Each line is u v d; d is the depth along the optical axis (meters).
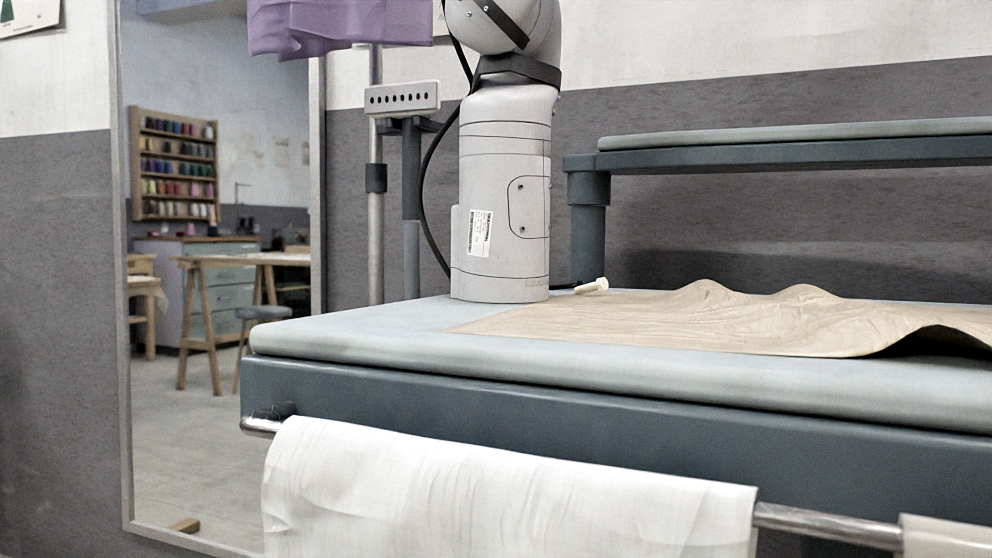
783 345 0.409
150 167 1.514
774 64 0.974
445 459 0.356
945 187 0.896
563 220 1.124
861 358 0.379
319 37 0.942
